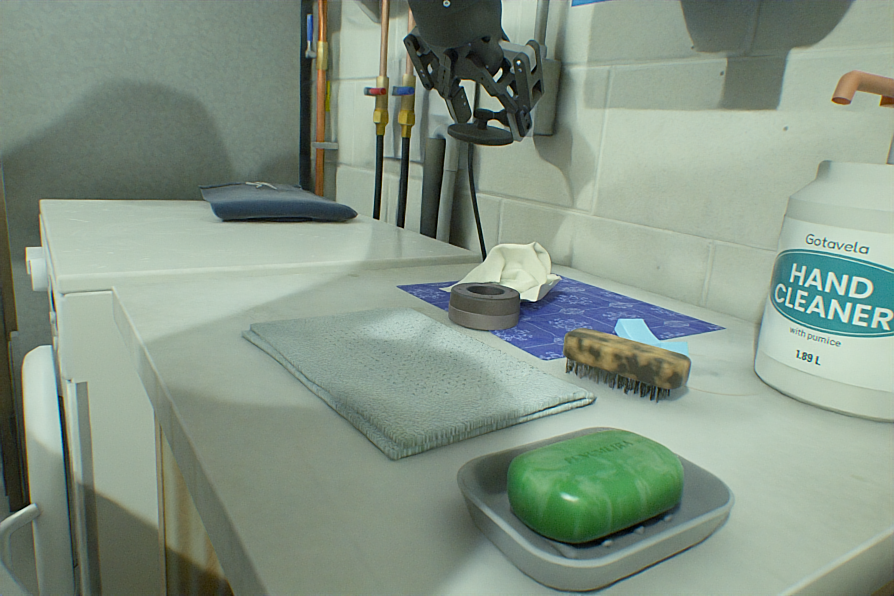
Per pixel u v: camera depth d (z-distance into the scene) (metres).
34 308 1.413
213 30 1.471
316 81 1.704
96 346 0.721
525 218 1.026
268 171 1.619
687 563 0.286
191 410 0.397
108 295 0.715
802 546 0.305
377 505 0.311
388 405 0.398
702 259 0.760
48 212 1.073
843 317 0.454
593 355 0.479
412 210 1.326
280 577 0.258
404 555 0.276
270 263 0.818
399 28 1.312
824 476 0.374
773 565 0.289
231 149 1.557
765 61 0.679
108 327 0.723
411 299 0.695
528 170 1.010
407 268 0.849
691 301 0.778
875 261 0.437
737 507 0.334
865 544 0.311
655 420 0.432
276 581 0.255
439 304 0.680
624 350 0.466
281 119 1.605
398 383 0.437
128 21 1.376
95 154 1.403
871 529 0.324
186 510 0.699
